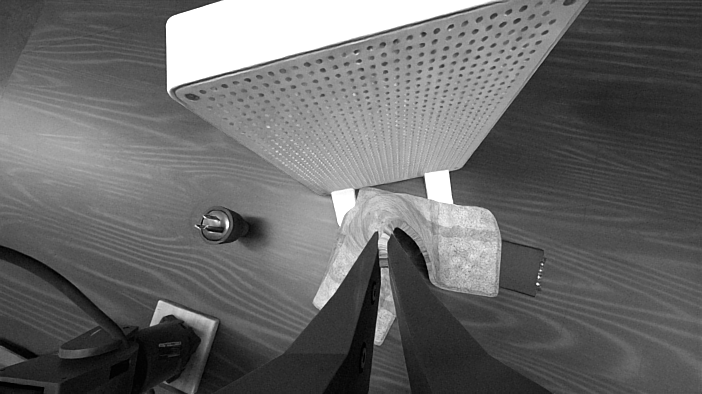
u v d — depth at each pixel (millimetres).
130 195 360
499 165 290
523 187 282
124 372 203
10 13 1878
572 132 284
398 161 232
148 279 334
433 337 63
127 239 349
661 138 270
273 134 151
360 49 99
